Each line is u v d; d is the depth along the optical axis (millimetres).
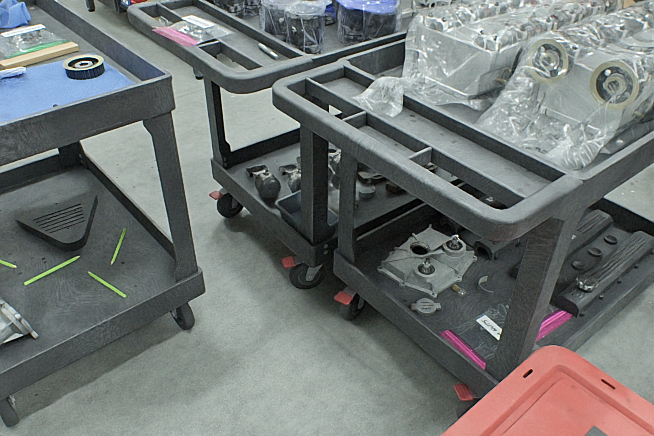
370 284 1621
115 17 4089
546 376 1199
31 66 1472
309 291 1928
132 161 2564
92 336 1488
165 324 1804
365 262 1781
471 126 1108
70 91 1354
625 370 1683
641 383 1647
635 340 1774
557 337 1549
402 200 2045
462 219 921
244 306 1870
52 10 1750
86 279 1706
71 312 1601
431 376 1659
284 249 2098
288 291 1926
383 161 1024
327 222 1733
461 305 1640
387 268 1741
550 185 950
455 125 1136
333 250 1799
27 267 1745
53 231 1827
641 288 1682
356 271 1655
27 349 1496
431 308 1613
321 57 1380
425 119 1192
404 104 1232
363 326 1807
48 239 1828
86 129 1211
